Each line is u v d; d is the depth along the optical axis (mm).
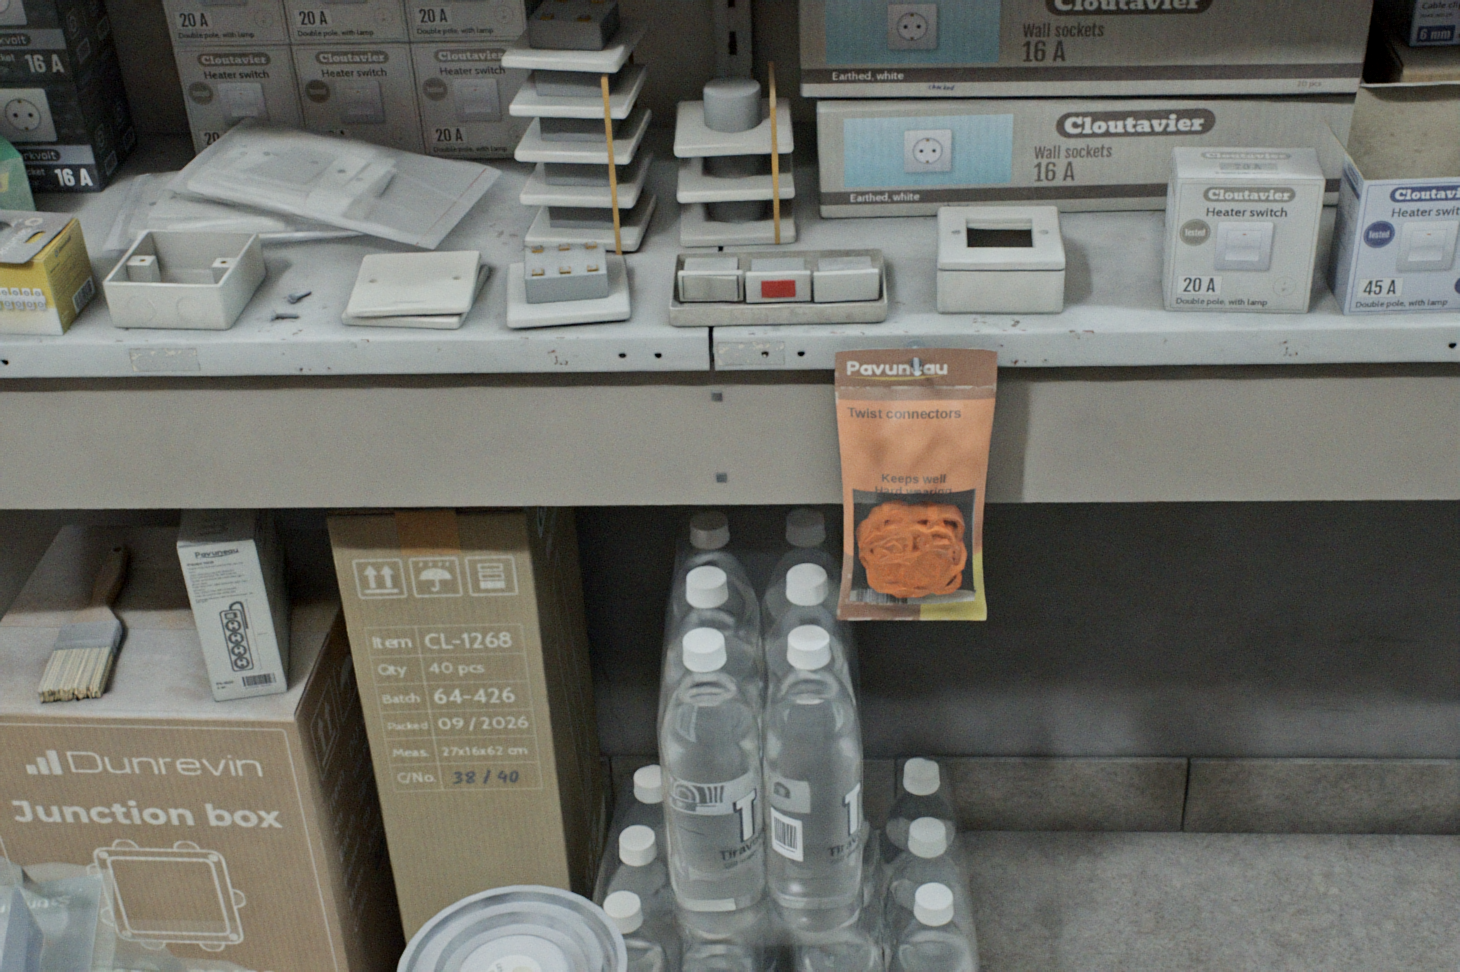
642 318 1378
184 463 1458
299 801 1680
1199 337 1337
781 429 1416
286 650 1676
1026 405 1395
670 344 1360
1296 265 1323
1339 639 1947
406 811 1726
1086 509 1876
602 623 1982
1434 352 1335
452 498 1464
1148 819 2080
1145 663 1976
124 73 1678
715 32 1611
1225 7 1384
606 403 1411
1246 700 1996
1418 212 1295
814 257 1422
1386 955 1938
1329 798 2050
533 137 1443
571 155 1418
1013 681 1997
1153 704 2005
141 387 1423
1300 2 1377
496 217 1522
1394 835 2074
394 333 1374
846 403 1356
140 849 1728
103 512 1935
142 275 1412
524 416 1420
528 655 1627
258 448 1447
